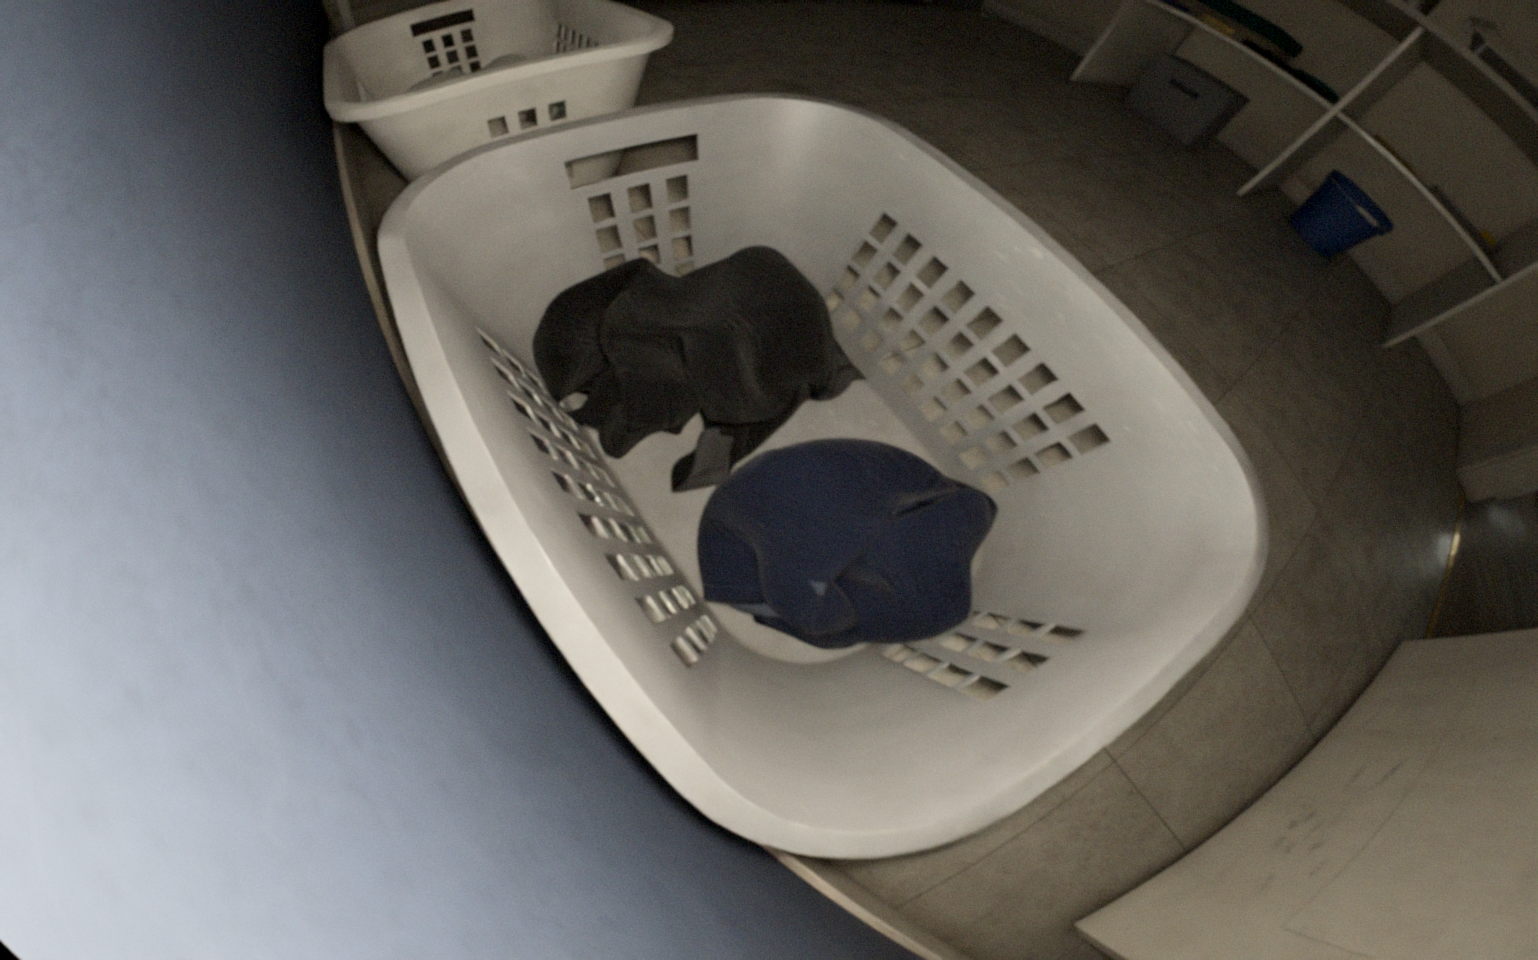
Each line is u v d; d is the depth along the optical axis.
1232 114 1.000
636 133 0.328
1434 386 0.960
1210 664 0.492
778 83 0.816
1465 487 0.796
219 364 0.127
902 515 0.448
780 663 0.427
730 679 0.314
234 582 0.090
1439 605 0.613
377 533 0.195
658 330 0.414
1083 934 0.306
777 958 0.136
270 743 0.065
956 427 0.556
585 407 0.438
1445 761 0.228
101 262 0.064
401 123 0.345
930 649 0.382
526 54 0.622
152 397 0.084
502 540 0.194
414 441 0.332
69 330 0.052
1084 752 0.191
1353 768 0.348
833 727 0.292
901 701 0.315
